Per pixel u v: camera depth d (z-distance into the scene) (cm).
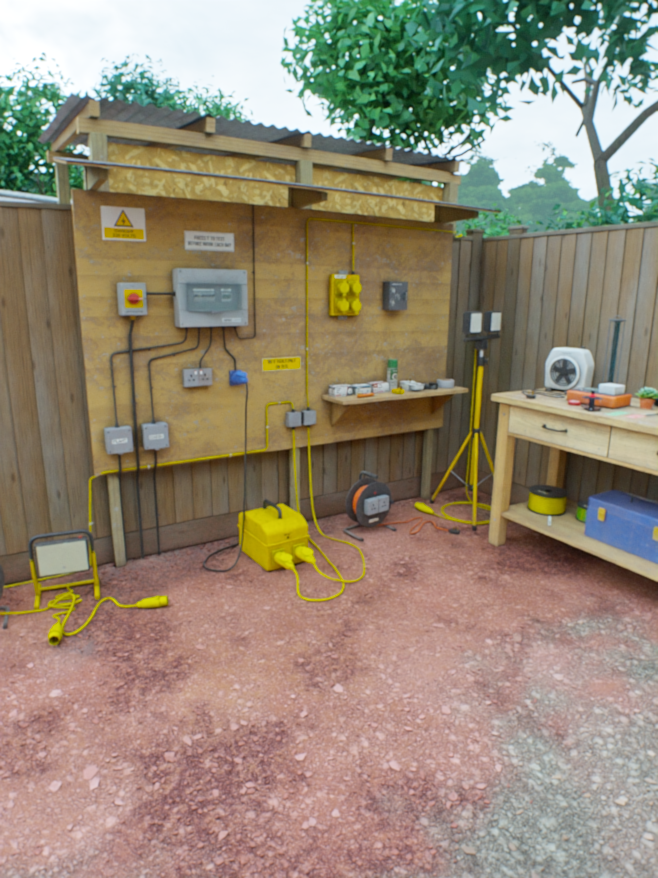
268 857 140.8
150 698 198.8
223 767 169.5
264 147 310.1
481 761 172.1
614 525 274.2
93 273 258.7
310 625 246.2
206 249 283.2
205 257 284.1
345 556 313.0
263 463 335.9
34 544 253.9
